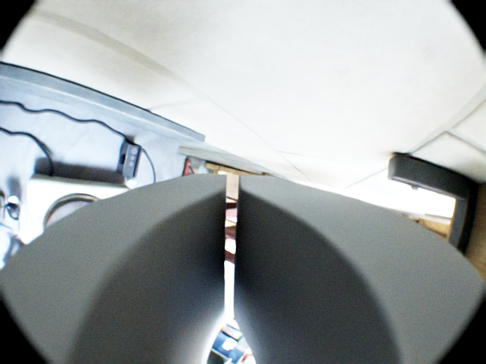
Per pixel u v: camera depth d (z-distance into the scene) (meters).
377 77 0.060
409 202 0.562
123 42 0.068
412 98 0.056
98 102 0.156
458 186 0.078
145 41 0.071
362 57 0.053
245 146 0.396
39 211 0.111
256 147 0.374
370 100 0.082
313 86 0.095
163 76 0.122
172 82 0.132
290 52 0.070
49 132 0.138
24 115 0.081
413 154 0.122
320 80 0.086
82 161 0.209
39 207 0.111
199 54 0.086
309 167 0.464
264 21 0.052
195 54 0.087
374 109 0.090
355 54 0.053
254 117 0.189
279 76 0.096
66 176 0.183
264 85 0.113
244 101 0.150
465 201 0.069
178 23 0.058
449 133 0.055
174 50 0.083
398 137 0.108
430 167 0.107
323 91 0.097
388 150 0.145
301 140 0.230
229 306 3.347
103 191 0.215
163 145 0.366
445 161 0.086
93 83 0.130
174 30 0.063
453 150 0.062
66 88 0.107
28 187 0.093
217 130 0.294
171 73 0.119
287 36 0.059
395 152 0.141
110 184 0.244
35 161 0.121
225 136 0.332
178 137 0.342
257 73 0.099
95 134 0.222
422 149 0.101
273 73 0.094
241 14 0.050
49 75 0.081
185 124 0.295
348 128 0.138
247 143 0.353
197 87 0.137
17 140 0.078
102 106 0.164
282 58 0.077
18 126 0.074
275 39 0.063
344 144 0.186
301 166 0.490
